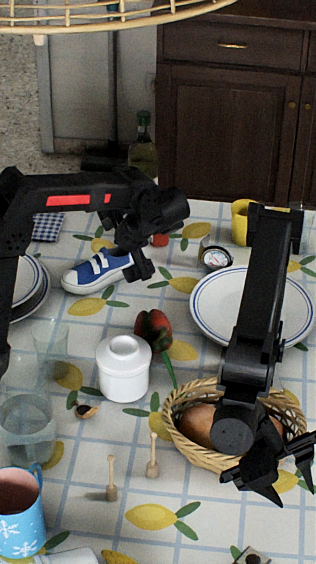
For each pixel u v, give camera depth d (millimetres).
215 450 1505
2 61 4420
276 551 1345
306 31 2744
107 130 3611
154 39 3317
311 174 3078
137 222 1522
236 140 3025
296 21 2687
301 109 2908
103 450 1504
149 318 1668
